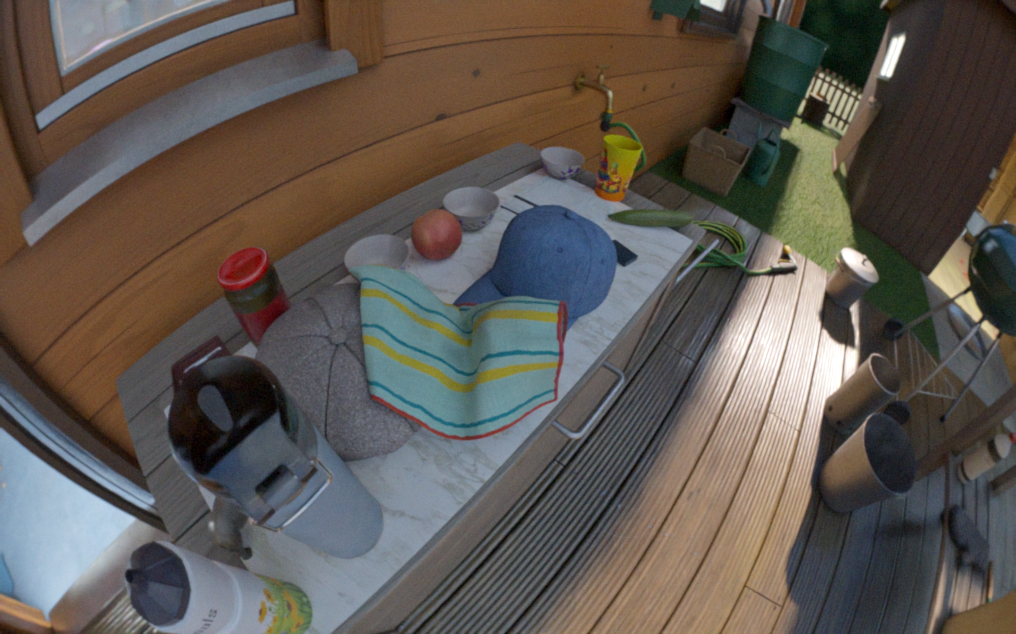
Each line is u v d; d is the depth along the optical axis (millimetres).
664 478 987
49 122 196
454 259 632
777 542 861
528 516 894
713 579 800
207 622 141
